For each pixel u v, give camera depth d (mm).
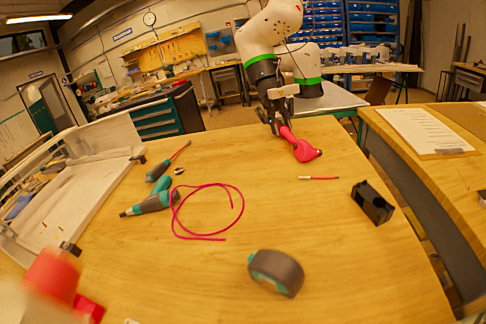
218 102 3616
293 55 743
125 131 646
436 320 118
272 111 540
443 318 116
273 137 584
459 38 1742
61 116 3702
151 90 1973
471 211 197
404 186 418
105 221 382
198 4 2872
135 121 1723
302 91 833
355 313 168
